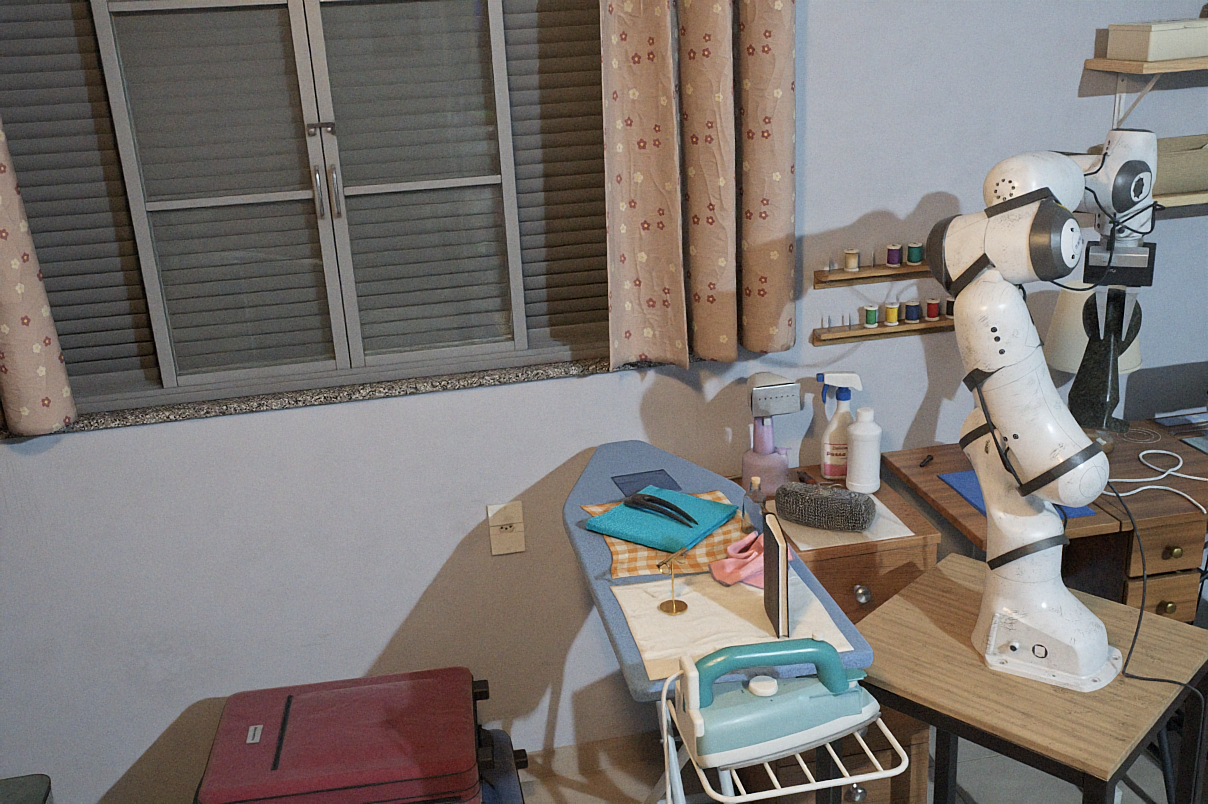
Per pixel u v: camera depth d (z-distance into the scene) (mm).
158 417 2372
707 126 2301
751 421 2662
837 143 2497
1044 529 1823
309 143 2317
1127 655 1893
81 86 2297
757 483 2053
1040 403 1726
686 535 2051
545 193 2525
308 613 2596
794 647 1532
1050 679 1828
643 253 2399
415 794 2164
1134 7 2533
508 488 2597
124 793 2645
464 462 2557
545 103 2478
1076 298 2482
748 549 2023
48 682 2528
